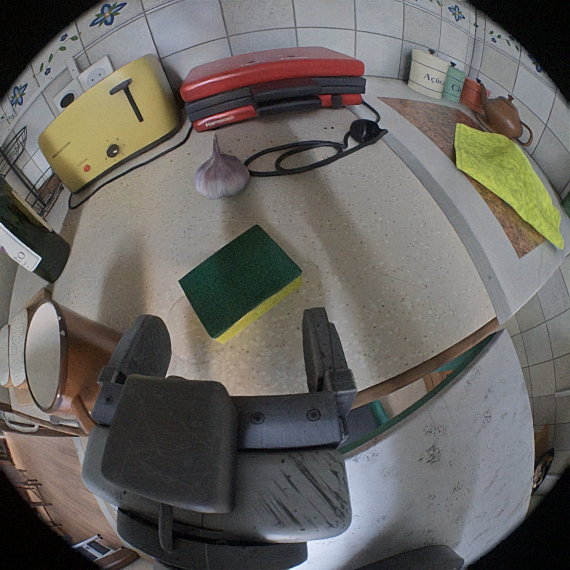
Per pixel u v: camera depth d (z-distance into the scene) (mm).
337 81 242
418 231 198
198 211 230
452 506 89
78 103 150
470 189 218
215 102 243
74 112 158
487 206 206
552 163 196
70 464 732
